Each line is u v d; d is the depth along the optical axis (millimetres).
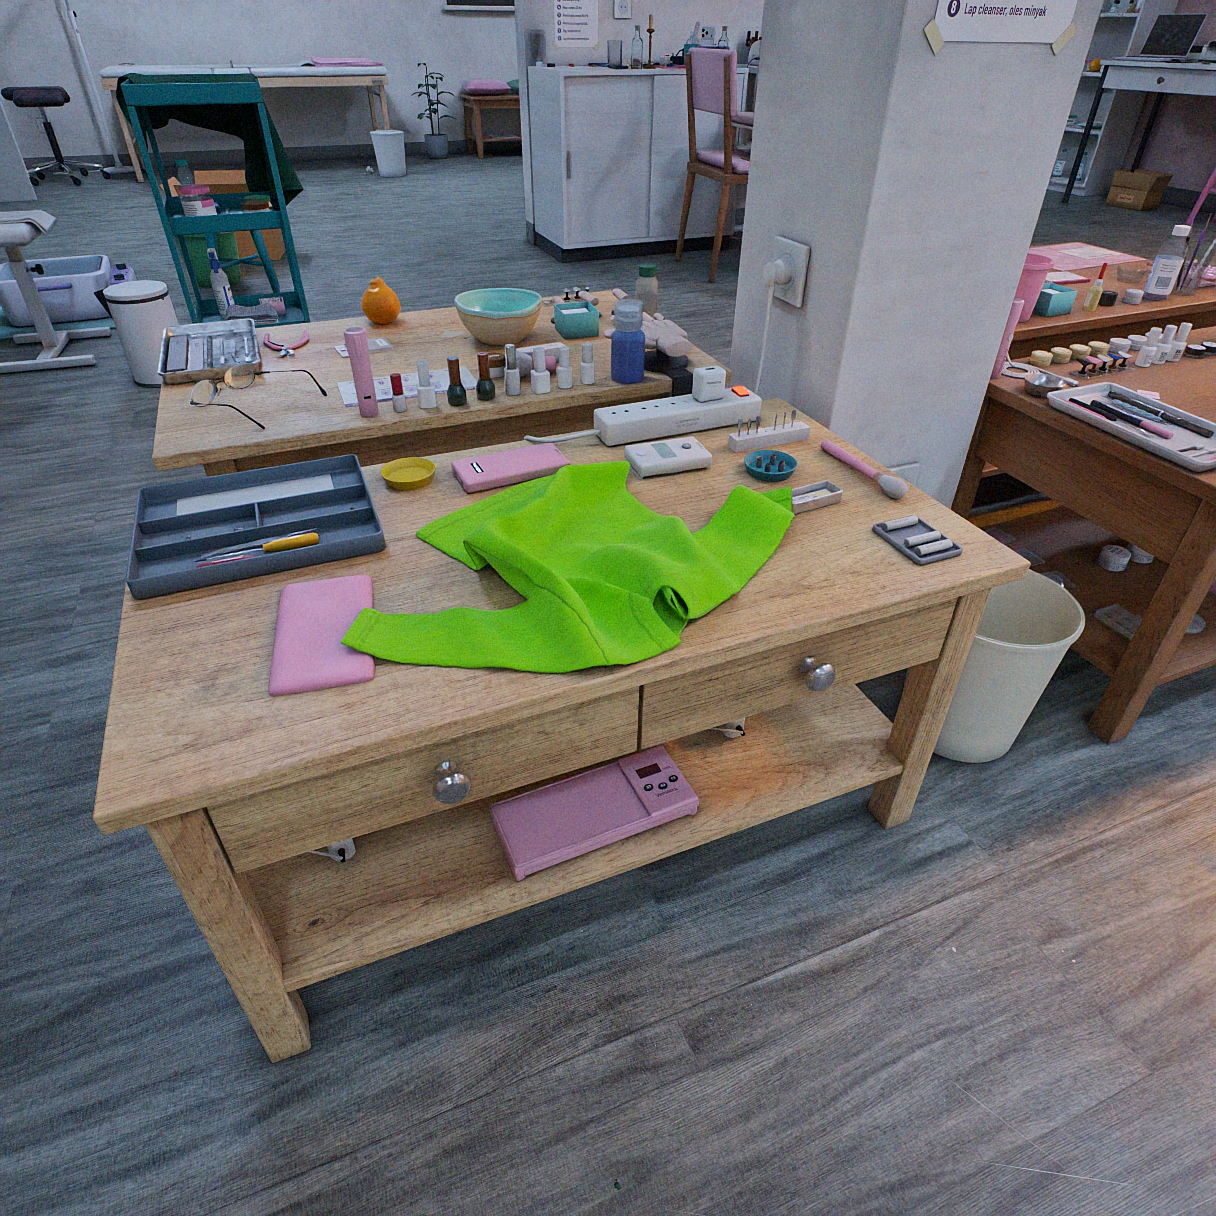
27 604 1530
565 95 3331
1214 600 1356
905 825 1117
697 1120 815
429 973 940
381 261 3742
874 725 1096
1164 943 975
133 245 3983
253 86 2207
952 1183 772
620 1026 891
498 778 749
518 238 4158
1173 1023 897
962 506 1438
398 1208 753
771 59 1110
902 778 1047
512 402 1200
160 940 972
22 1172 775
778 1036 883
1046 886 1039
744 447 1063
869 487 985
